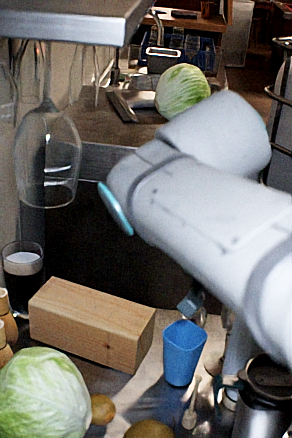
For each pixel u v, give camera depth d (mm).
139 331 868
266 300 221
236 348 781
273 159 2427
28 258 974
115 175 438
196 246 292
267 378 705
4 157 1095
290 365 209
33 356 702
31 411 655
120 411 830
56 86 1488
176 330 890
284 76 2231
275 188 2457
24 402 658
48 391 667
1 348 835
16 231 1256
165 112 1361
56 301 914
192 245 298
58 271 1453
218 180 330
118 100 1535
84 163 1287
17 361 695
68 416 676
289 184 2379
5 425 666
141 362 924
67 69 1605
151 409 839
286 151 2306
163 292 1461
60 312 892
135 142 1285
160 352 955
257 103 5516
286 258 222
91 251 1412
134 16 404
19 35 364
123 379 890
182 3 5036
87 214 1357
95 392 859
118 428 800
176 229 320
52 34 362
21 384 668
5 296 888
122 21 355
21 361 693
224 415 840
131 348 866
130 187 400
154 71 2650
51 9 361
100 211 1350
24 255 981
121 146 1259
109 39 361
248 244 251
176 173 373
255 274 230
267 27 8577
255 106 5414
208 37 3225
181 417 830
